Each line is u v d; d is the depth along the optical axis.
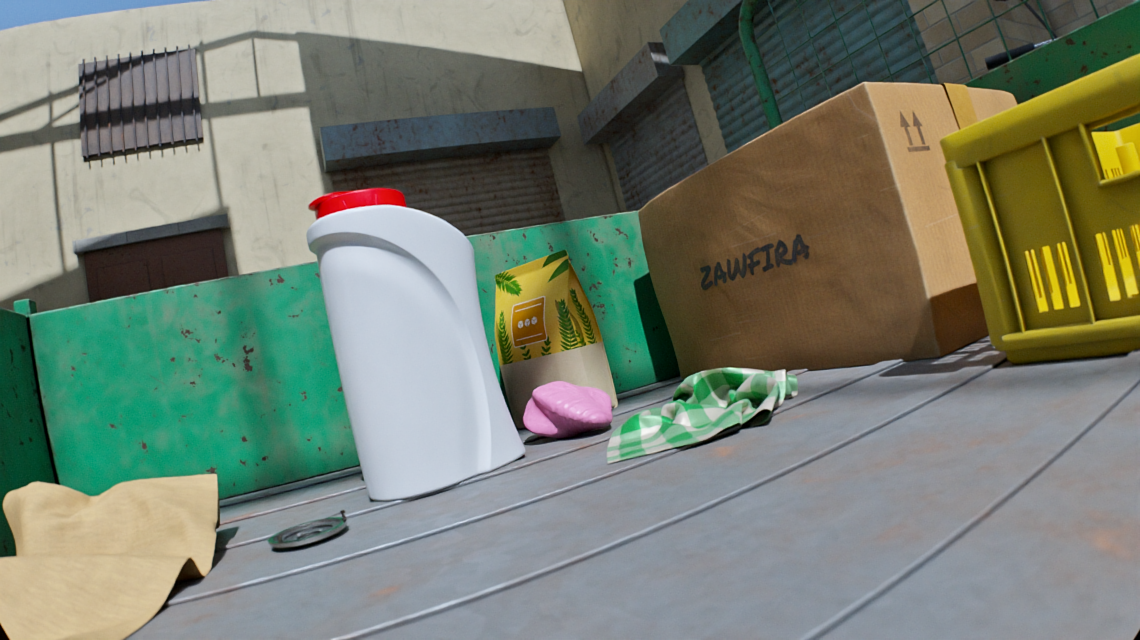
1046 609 0.117
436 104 5.244
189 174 4.340
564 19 5.922
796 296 0.614
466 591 0.229
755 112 3.891
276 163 4.627
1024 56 0.648
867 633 0.136
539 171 5.530
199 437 0.651
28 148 3.843
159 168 4.251
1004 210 0.357
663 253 0.814
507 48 5.613
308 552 0.347
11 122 3.803
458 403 0.477
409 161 5.059
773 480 0.288
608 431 0.567
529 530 0.306
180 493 0.394
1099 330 0.306
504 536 0.305
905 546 0.170
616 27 5.182
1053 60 0.617
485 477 0.471
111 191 4.079
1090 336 0.312
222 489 0.651
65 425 0.590
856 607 0.147
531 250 0.855
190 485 0.412
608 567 0.231
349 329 0.454
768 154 0.611
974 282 0.511
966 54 2.011
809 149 0.562
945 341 0.482
